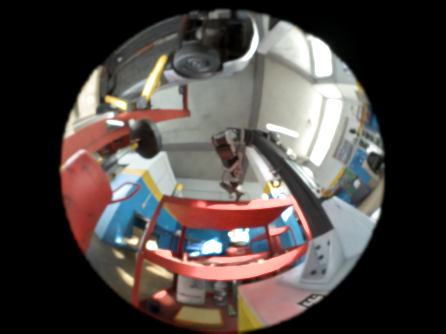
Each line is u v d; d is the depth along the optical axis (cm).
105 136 27.0
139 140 42.8
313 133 299.6
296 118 274.1
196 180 516.2
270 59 115.2
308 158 372.6
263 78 172.1
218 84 221.2
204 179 523.0
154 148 53.2
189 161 441.5
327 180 234.0
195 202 43.3
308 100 196.5
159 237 160.1
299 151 384.4
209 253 212.9
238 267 19.0
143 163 177.9
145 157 56.5
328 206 6.9
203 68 60.3
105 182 14.6
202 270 17.4
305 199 13.2
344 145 118.7
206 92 241.3
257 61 126.9
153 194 180.0
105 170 18.5
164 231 138.0
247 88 227.2
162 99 234.4
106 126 24.8
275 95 228.7
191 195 422.0
